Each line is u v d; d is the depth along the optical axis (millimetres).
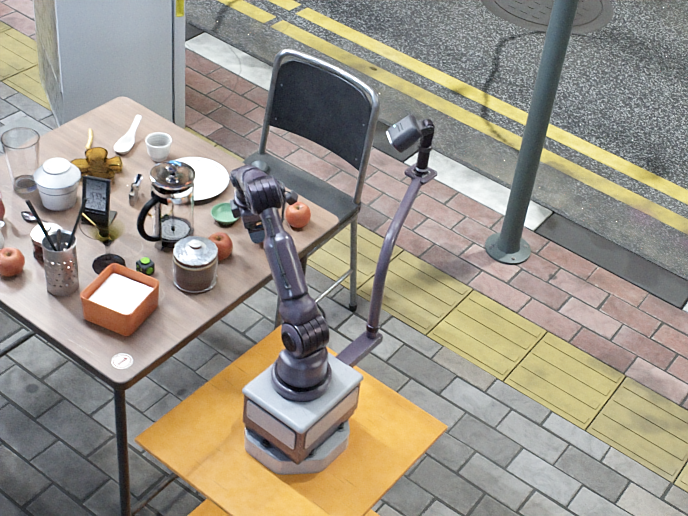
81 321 2366
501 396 3370
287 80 3265
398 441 2454
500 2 5454
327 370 2326
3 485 2874
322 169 4164
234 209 2549
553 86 3478
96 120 2956
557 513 3050
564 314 3708
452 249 3896
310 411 2263
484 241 3956
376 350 3450
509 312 3679
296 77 3251
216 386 2508
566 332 3638
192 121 4297
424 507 3005
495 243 3927
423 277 3759
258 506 2267
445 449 3173
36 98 4278
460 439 3213
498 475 3125
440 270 3805
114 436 3051
